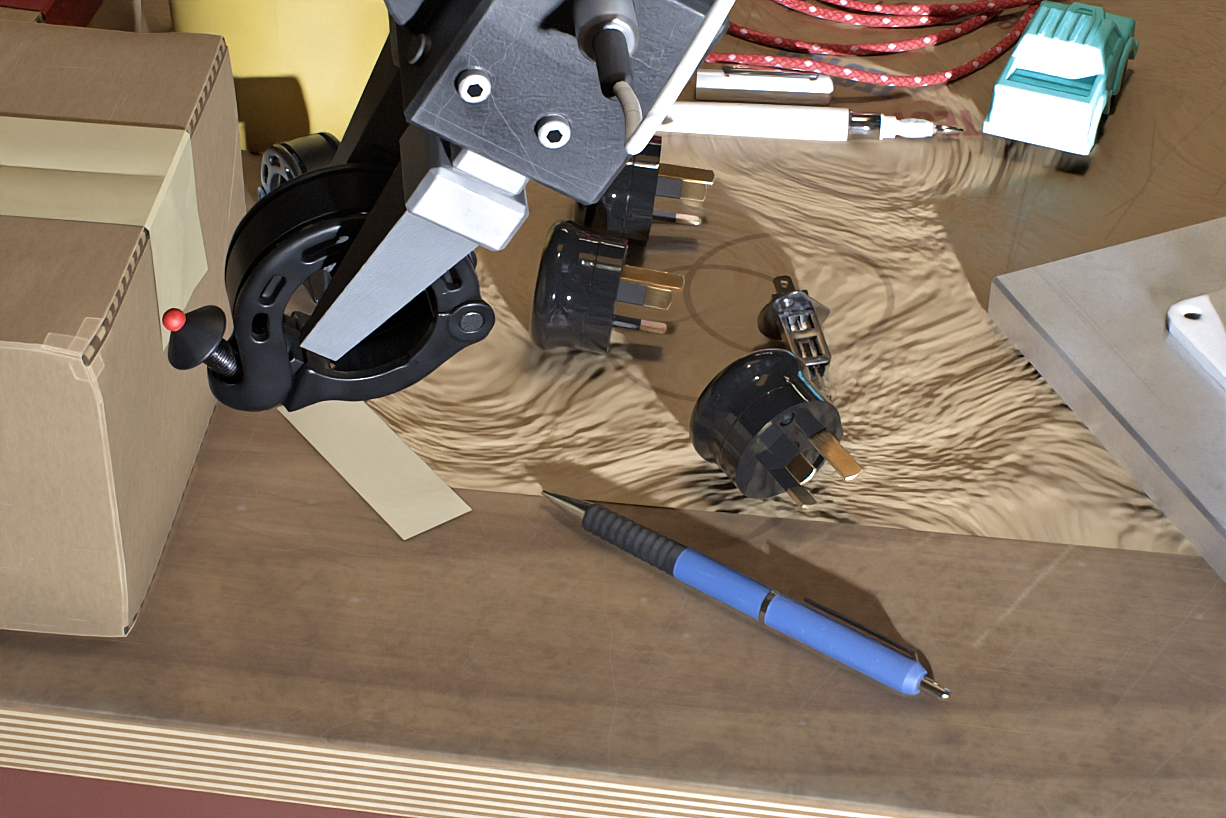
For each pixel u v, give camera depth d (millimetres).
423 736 755
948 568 811
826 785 743
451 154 514
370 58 962
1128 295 886
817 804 739
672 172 931
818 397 815
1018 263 928
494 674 774
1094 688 773
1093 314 878
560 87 502
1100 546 818
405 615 793
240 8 934
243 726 758
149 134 795
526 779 750
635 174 907
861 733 758
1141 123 995
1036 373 882
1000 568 811
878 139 984
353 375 576
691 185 917
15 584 773
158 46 832
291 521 824
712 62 1009
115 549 760
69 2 957
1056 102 958
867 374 881
